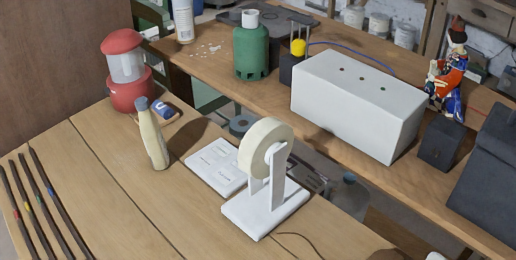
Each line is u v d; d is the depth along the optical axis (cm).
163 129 87.8
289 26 116.2
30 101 83.3
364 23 296.6
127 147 82.6
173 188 73.4
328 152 71.9
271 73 92.7
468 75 214.4
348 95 66.0
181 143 83.9
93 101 100.4
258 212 66.5
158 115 91.8
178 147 82.8
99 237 63.1
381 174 66.0
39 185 72.2
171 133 86.6
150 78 91.9
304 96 74.8
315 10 340.1
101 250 60.9
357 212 113.4
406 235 129.8
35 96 83.9
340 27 117.6
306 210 69.7
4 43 69.3
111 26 92.5
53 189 71.6
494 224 52.7
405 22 277.4
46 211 65.6
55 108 90.9
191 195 72.1
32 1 70.0
